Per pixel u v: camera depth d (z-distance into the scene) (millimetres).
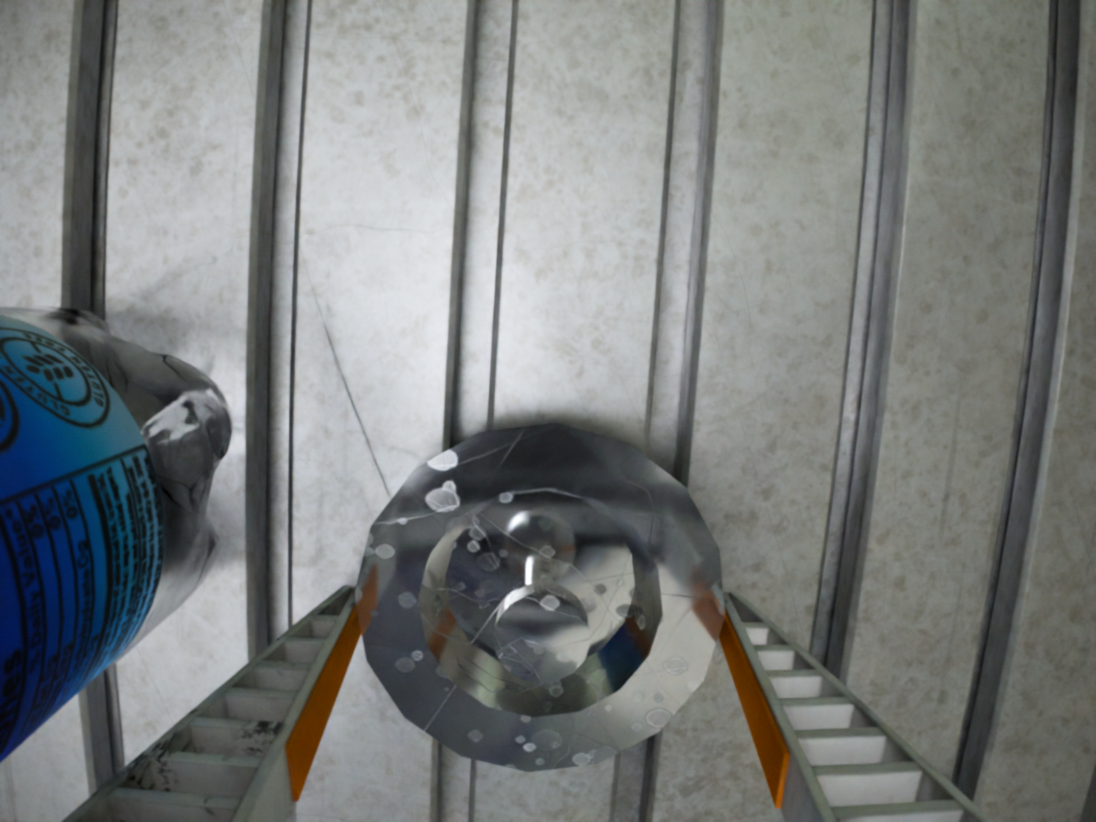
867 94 169
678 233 184
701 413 178
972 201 173
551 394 177
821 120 170
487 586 176
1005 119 171
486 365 187
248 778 114
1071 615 189
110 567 112
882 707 190
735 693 188
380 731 187
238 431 176
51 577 96
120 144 166
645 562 168
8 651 87
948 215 173
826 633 200
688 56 178
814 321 176
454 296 174
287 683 141
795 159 171
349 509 179
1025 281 176
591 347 175
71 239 170
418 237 171
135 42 163
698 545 161
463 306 185
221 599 181
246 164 168
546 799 191
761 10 166
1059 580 187
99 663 118
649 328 175
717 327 176
